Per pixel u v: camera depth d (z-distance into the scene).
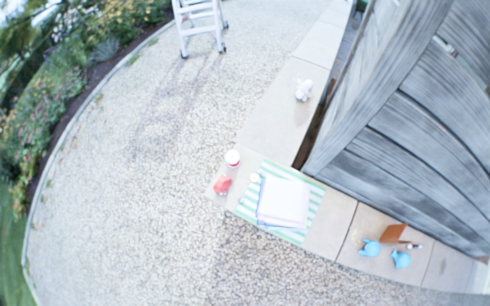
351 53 0.583
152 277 0.844
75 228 0.944
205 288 0.829
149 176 1.136
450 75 0.107
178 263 0.894
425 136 0.210
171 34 1.980
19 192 0.829
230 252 0.926
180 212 1.031
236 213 0.589
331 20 1.176
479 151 0.121
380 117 0.255
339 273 0.825
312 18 2.036
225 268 0.885
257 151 0.680
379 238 0.510
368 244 0.466
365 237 0.518
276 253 0.913
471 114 0.108
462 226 0.268
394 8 0.162
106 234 0.950
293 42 1.712
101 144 1.277
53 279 0.656
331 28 1.099
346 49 1.834
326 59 0.909
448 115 0.148
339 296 0.756
